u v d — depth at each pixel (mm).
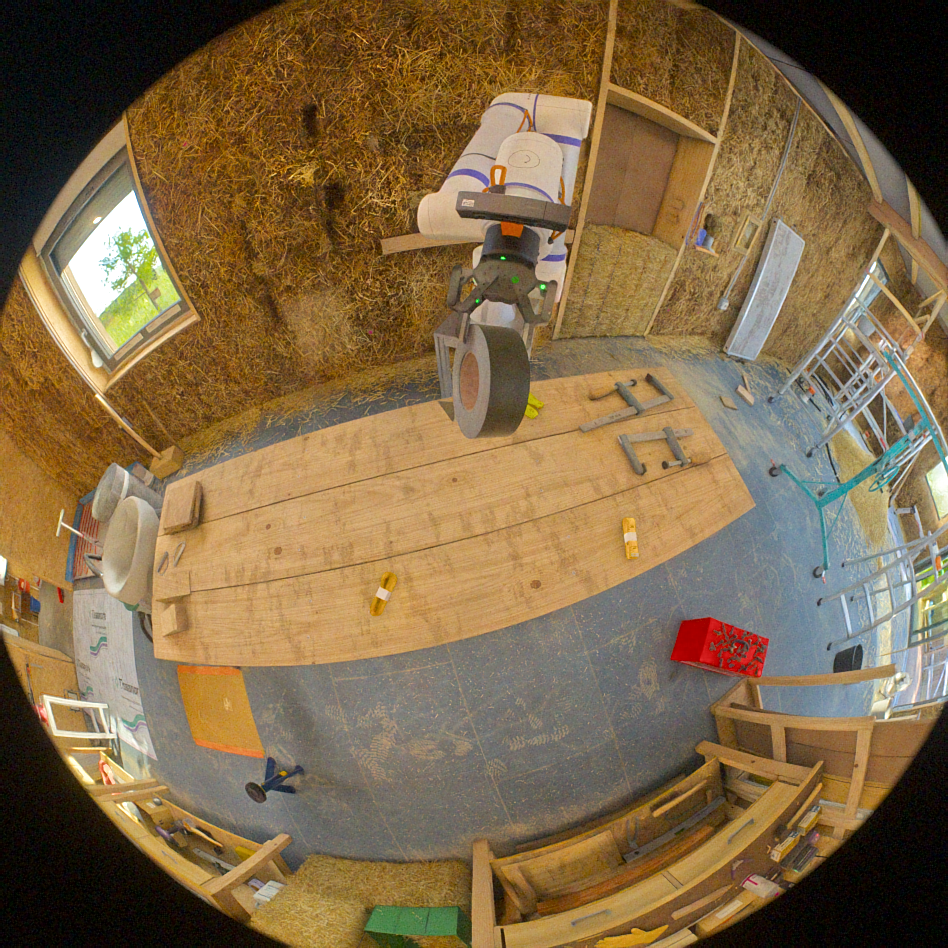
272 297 1241
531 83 488
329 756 802
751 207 1037
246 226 758
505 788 794
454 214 374
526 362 317
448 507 649
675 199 1227
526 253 288
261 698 890
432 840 596
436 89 487
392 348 1804
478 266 312
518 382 317
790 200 779
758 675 795
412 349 1902
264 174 566
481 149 353
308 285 1216
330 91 344
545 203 216
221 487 639
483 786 799
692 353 2326
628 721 949
